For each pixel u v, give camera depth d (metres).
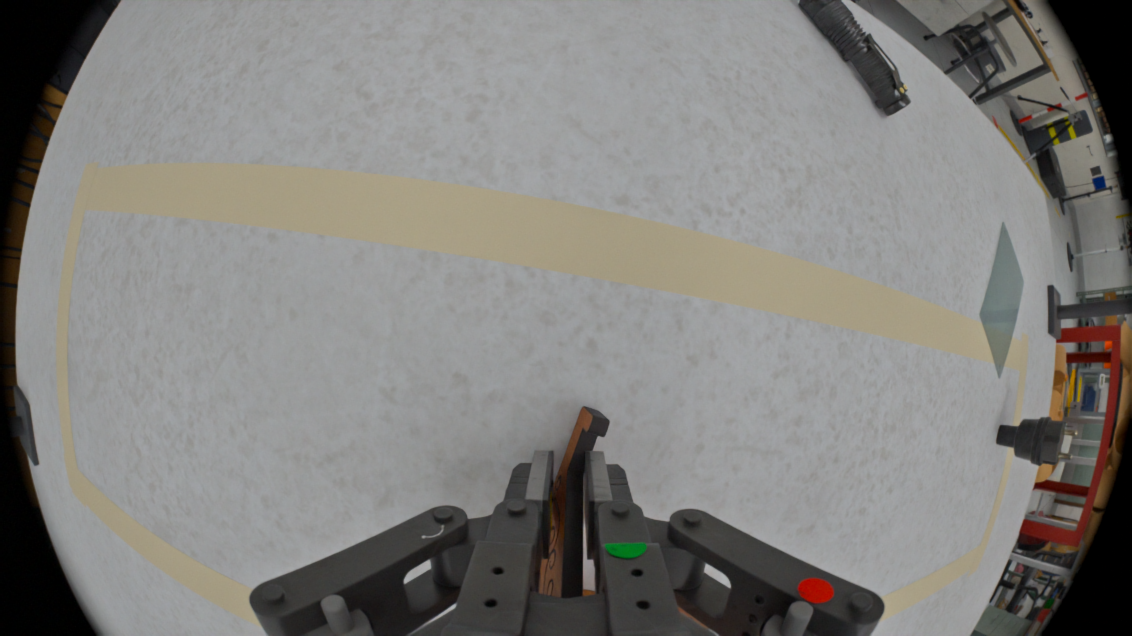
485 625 0.052
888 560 0.175
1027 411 0.216
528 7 0.158
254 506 0.129
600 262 0.156
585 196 0.156
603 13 0.163
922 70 0.204
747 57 0.173
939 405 0.184
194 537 0.121
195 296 0.130
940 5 0.816
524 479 0.123
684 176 0.163
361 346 0.141
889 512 0.175
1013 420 0.207
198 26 0.129
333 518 0.135
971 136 0.212
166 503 0.119
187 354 0.128
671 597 0.059
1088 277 1.498
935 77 0.208
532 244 0.152
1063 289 1.460
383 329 0.143
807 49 0.181
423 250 0.147
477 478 0.145
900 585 0.177
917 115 0.196
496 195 0.151
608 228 0.157
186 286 0.129
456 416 0.145
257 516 0.129
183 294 0.129
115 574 0.098
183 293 0.129
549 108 0.156
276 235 0.138
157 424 0.122
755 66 0.174
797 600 0.058
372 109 0.146
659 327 0.158
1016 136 1.385
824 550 0.167
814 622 0.053
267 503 0.131
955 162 0.201
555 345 0.152
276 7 0.139
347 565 0.067
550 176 0.155
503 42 0.155
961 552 0.192
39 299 0.097
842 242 0.175
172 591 0.112
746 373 0.163
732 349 0.162
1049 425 0.139
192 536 0.121
